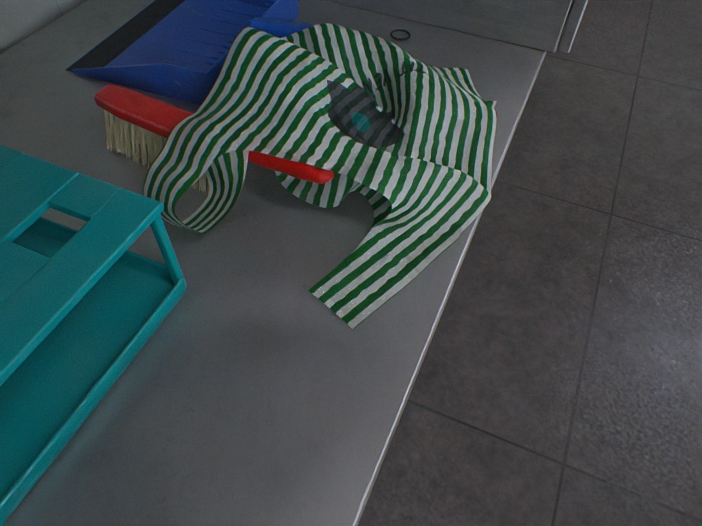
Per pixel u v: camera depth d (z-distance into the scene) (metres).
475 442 0.579
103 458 0.384
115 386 0.418
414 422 0.591
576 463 0.567
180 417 0.403
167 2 0.791
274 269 0.492
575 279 0.719
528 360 0.642
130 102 0.546
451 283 0.487
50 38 0.732
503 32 0.739
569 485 0.553
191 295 0.473
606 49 1.084
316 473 0.380
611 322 0.677
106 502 0.366
